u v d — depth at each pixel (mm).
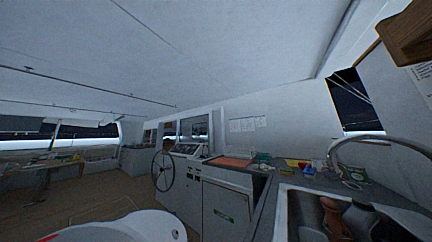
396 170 448
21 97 1522
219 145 1825
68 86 1244
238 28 620
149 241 50
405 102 365
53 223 1227
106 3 488
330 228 349
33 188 2136
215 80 1200
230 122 1771
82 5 493
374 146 536
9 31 601
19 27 581
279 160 1097
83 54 779
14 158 2351
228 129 1772
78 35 635
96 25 582
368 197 445
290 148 1213
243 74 1096
